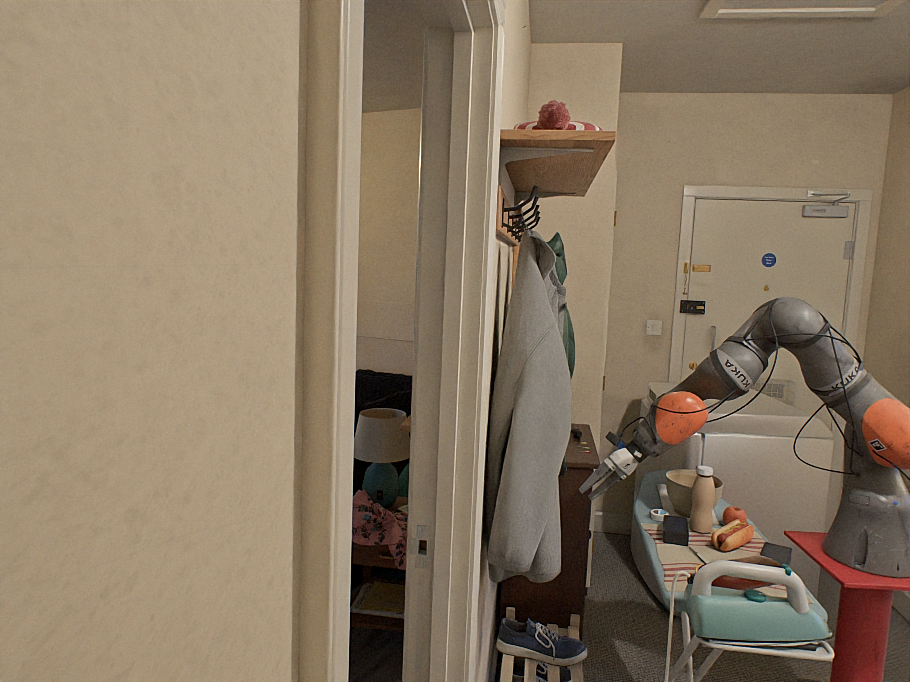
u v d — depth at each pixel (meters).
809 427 2.768
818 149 3.470
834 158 3.464
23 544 0.148
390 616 2.495
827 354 1.658
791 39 2.674
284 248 0.286
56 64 0.149
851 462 1.769
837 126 3.445
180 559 0.215
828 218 3.503
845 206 3.443
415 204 4.202
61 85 0.151
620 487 3.812
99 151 0.165
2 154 0.136
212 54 0.217
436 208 1.208
